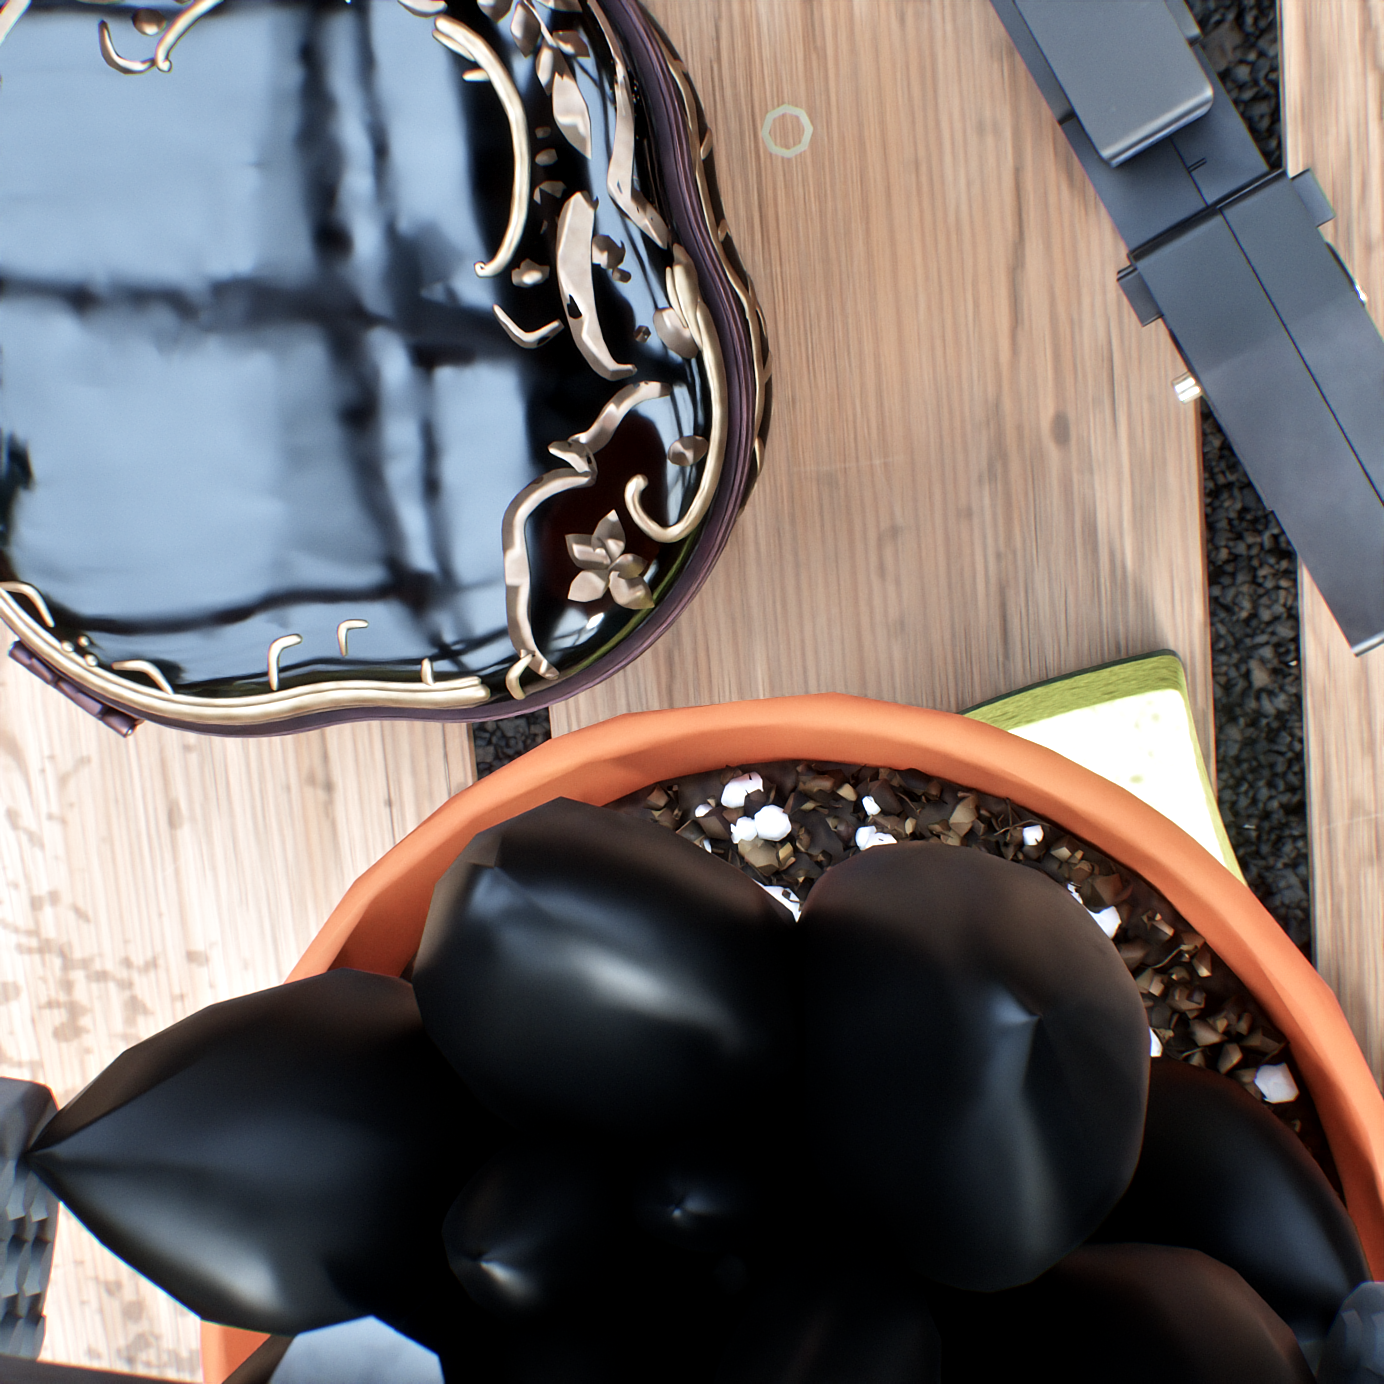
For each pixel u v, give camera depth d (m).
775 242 0.281
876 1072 0.106
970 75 0.273
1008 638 0.285
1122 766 0.258
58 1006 0.319
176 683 0.256
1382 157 0.267
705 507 0.244
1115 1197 0.105
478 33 0.234
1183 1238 0.129
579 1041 0.108
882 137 0.276
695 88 0.279
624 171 0.237
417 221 0.237
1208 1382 0.108
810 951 0.113
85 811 0.312
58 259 0.245
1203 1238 0.129
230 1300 0.113
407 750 0.302
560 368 0.239
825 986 0.110
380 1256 0.117
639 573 0.245
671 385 0.240
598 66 0.236
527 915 0.104
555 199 0.236
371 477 0.243
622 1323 0.114
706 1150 0.113
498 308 0.238
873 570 0.286
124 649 0.255
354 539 0.245
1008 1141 0.098
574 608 0.246
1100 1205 0.103
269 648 0.251
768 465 0.286
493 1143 0.121
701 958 0.108
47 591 0.255
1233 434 0.215
